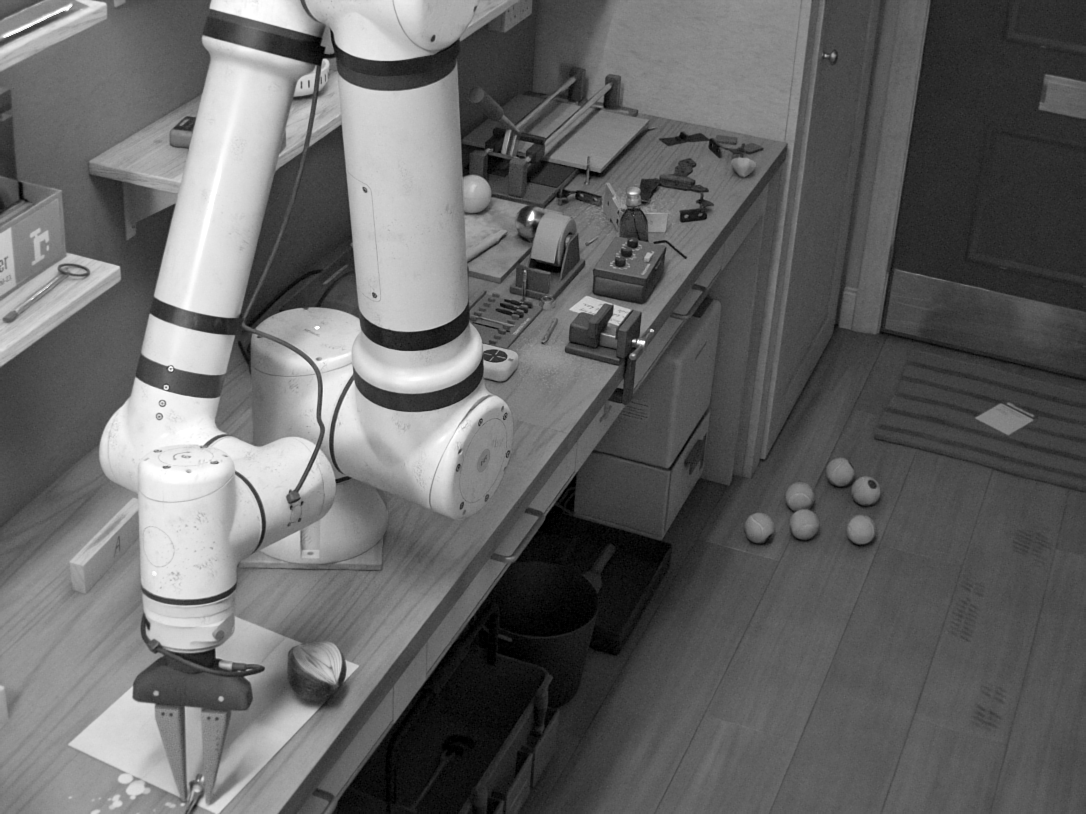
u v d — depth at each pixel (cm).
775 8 356.1
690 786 313.1
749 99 366.8
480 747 318.0
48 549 224.0
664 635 352.4
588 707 331.4
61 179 224.2
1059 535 391.0
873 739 326.6
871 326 473.0
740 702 334.8
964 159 443.9
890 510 397.1
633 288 294.1
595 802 308.3
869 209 460.1
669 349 361.3
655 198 334.7
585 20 373.9
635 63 373.6
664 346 313.7
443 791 307.0
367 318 199.8
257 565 223.1
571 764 316.9
